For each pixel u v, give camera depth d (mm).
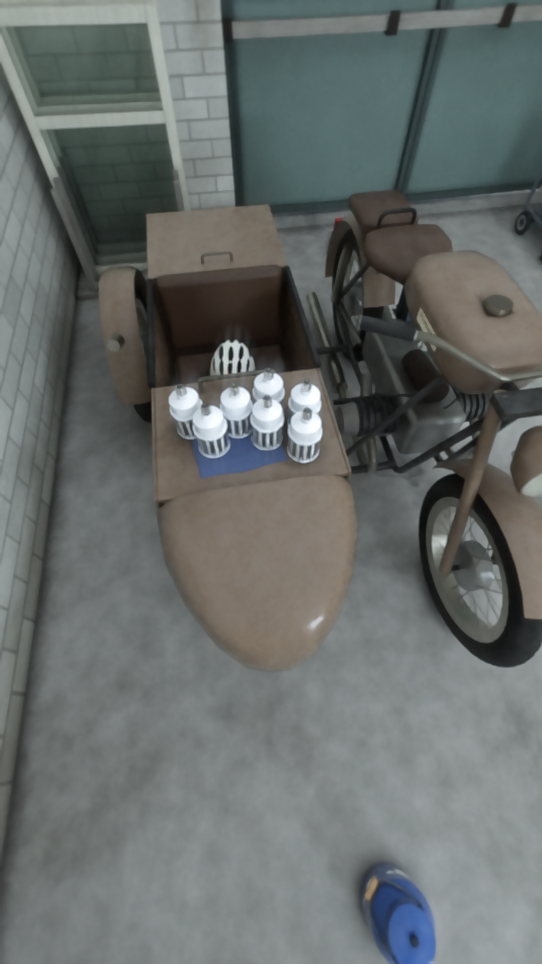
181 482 1162
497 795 1378
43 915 1231
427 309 1198
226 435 1178
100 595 1712
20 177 2152
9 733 1402
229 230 1817
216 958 1187
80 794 1374
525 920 1231
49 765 1414
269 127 2826
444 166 3224
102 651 1600
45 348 2127
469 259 1249
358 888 1261
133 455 2079
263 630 1042
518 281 2844
